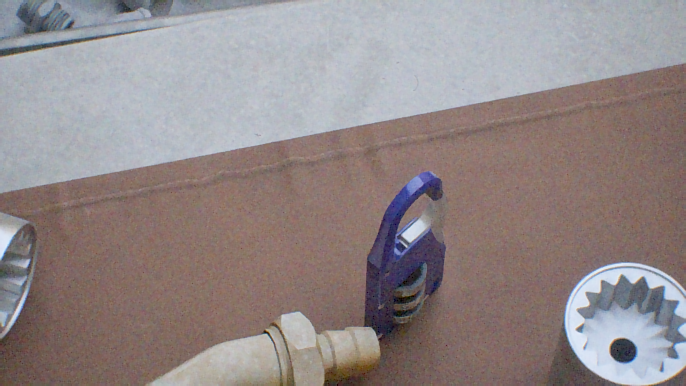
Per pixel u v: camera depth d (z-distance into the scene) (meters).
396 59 0.649
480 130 0.634
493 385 0.587
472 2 0.661
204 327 0.597
